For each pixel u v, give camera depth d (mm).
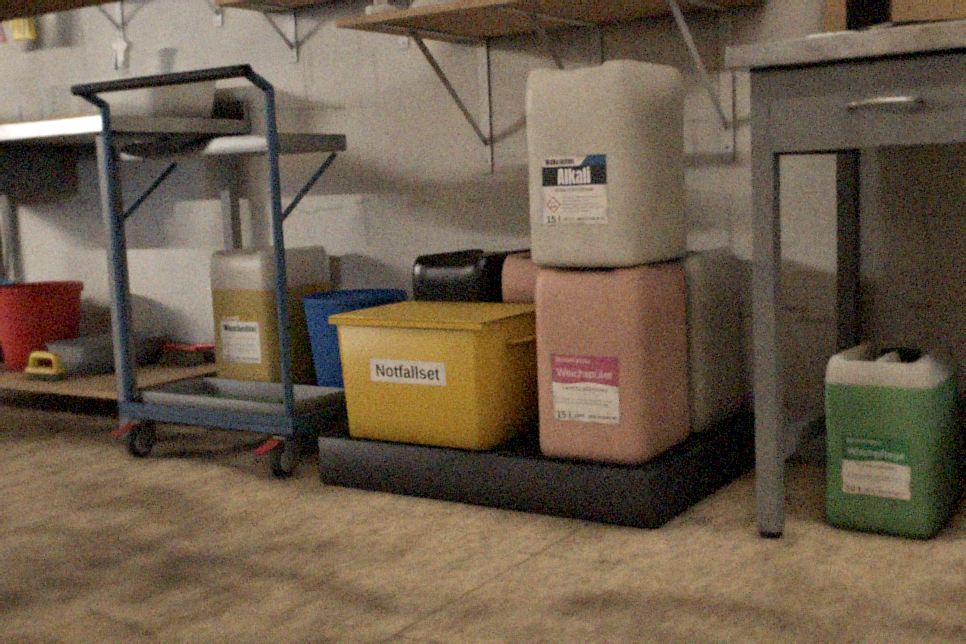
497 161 3005
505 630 1730
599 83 2159
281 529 2295
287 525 2321
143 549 2207
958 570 1904
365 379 2544
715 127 2671
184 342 3739
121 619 1848
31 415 3642
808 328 2609
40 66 3960
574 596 1857
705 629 1701
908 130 1886
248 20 3418
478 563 2038
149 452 3003
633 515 2200
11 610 1913
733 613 1758
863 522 2111
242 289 3131
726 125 2646
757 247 2049
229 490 2615
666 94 2265
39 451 3114
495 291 2732
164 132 3217
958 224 2410
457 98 2897
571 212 2225
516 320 2463
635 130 2167
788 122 1991
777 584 1873
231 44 3466
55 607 1917
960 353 2438
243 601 1902
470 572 1993
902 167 2456
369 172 3240
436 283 2780
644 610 1785
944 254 2432
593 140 2179
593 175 2187
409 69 3122
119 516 2443
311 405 2774
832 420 2121
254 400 2918
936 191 2425
